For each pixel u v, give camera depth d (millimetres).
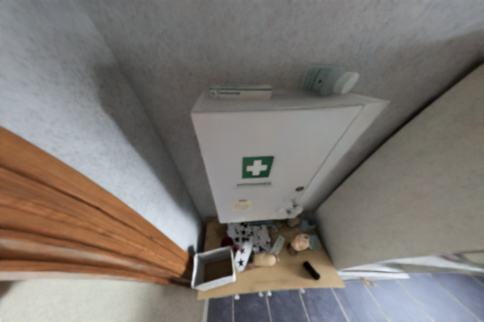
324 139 292
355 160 603
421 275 1472
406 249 492
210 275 722
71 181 194
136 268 356
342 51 327
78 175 201
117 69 305
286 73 341
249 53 308
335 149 317
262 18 277
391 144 498
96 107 251
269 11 273
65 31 233
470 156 378
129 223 279
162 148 445
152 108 375
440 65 380
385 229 535
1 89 173
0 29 182
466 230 393
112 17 271
